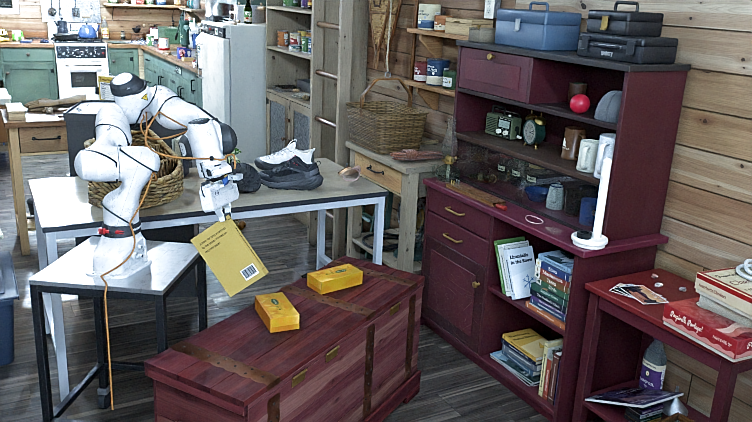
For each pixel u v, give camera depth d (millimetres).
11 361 3088
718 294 2176
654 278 2662
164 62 7027
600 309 2594
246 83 5370
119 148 2282
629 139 2542
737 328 2127
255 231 4857
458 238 3230
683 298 2500
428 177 3529
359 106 3934
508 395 3024
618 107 2564
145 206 2802
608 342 2802
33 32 7819
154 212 2785
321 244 3880
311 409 2284
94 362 3130
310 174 3157
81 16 8008
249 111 5442
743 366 2174
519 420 2852
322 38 4281
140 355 3205
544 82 2922
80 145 3504
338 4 4465
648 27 2562
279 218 5147
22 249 4246
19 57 7289
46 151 4171
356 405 2555
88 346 3261
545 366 2845
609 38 2579
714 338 2119
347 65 4002
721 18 2459
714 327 2126
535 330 3308
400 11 4255
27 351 3196
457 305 3287
